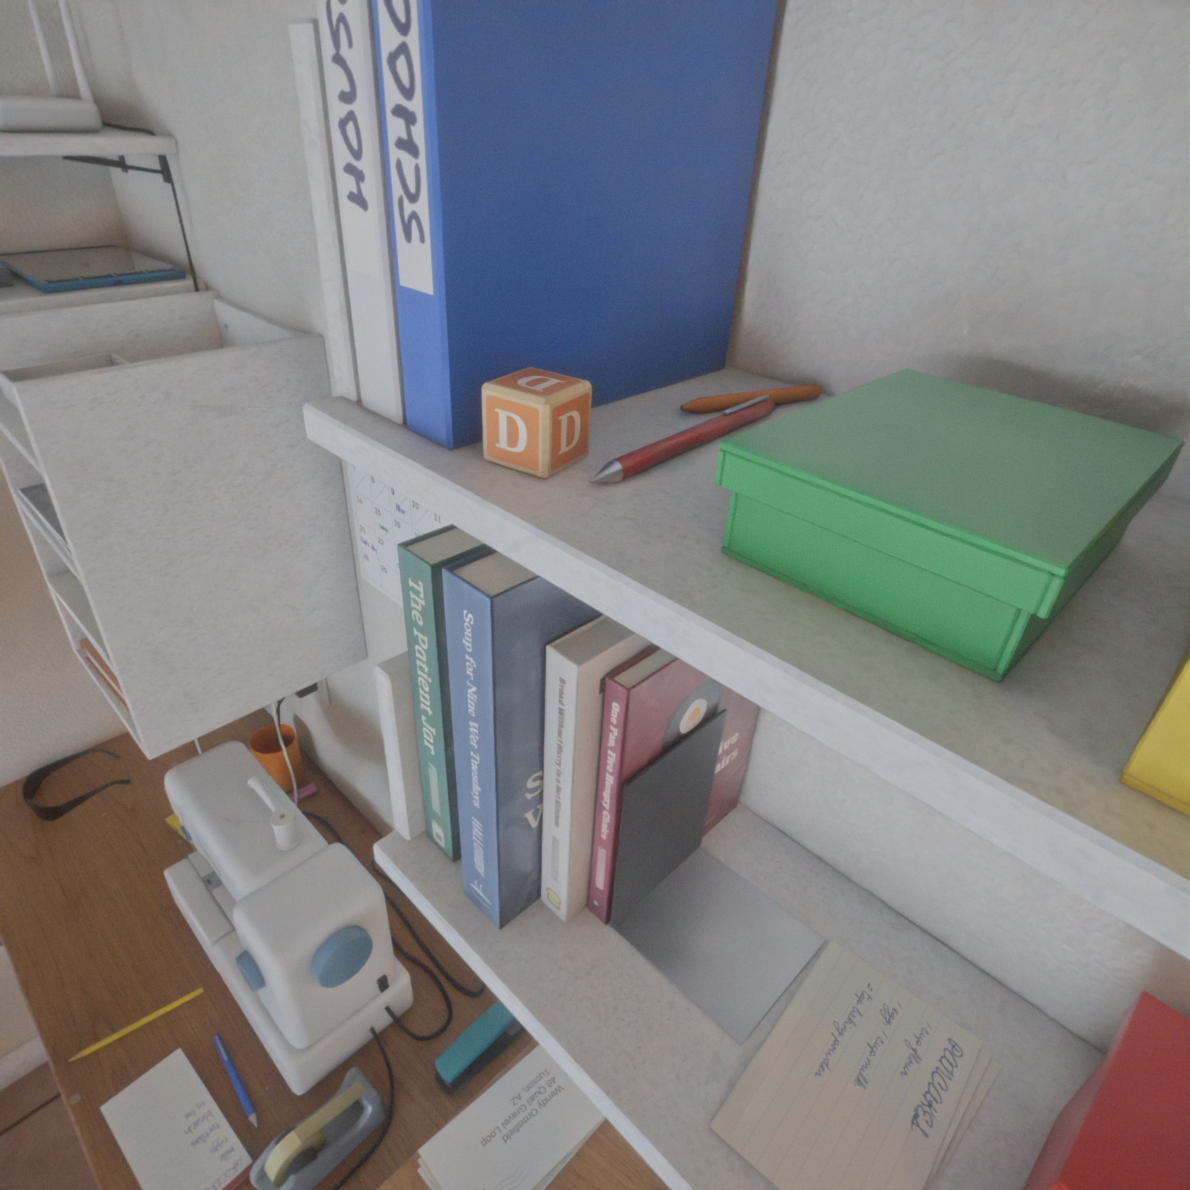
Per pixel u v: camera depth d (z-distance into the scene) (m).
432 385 0.332
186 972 1.095
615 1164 0.794
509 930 0.515
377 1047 1.022
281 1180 0.862
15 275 0.964
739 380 0.454
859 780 0.524
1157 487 0.269
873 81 0.364
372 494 0.873
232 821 0.971
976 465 0.245
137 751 1.452
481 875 0.503
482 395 0.317
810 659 0.224
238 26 0.735
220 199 0.893
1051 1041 0.468
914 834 0.507
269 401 0.820
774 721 0.561
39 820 1.306
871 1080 0.442
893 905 0.543
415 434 0.357
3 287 0.923
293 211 0.785
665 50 0.334
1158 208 0.307
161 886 1.211
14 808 1.324
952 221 0.361
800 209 0.411
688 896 0.542
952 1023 0.472
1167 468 0.267
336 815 1.348
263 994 0.927
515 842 0.481
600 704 0.431
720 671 0.240
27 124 0.866
